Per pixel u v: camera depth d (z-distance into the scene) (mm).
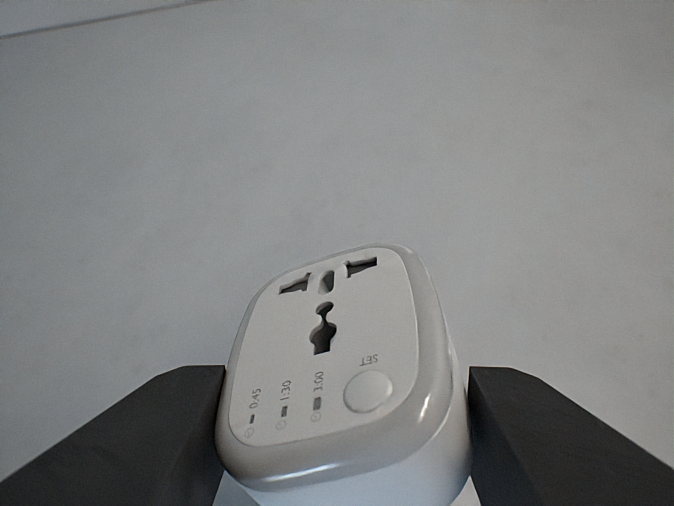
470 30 419
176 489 84
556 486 79
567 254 254
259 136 325
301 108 345
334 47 403
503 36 411
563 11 441
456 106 344
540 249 256
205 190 290
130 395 105
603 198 281
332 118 337
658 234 262
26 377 213
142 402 102
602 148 311
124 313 234
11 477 81
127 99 356
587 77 367
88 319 232
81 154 315
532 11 442
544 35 411
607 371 211
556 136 320
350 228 268
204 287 243
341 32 420
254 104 350
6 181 298
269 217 275
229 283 245
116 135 327
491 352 217
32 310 236
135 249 260
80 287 244
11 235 268
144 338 225
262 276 247
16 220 276
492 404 102
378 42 408
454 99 350
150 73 380
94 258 257
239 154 312
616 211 274
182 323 230
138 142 322
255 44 408
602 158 305
